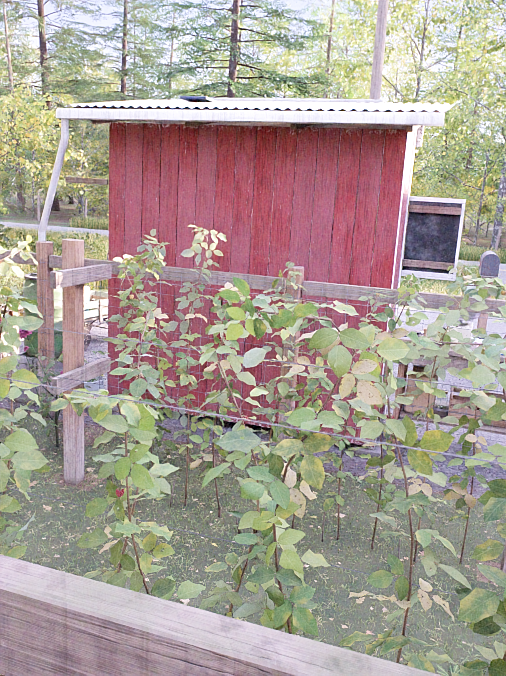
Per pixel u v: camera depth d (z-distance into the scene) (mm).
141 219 4426
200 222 4284
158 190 4339
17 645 498
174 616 469
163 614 470
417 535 1384
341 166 3912
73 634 477
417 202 4389
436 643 2427
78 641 476
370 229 3928
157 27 29976
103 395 1276
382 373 4108
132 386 1680
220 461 3988
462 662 2331
